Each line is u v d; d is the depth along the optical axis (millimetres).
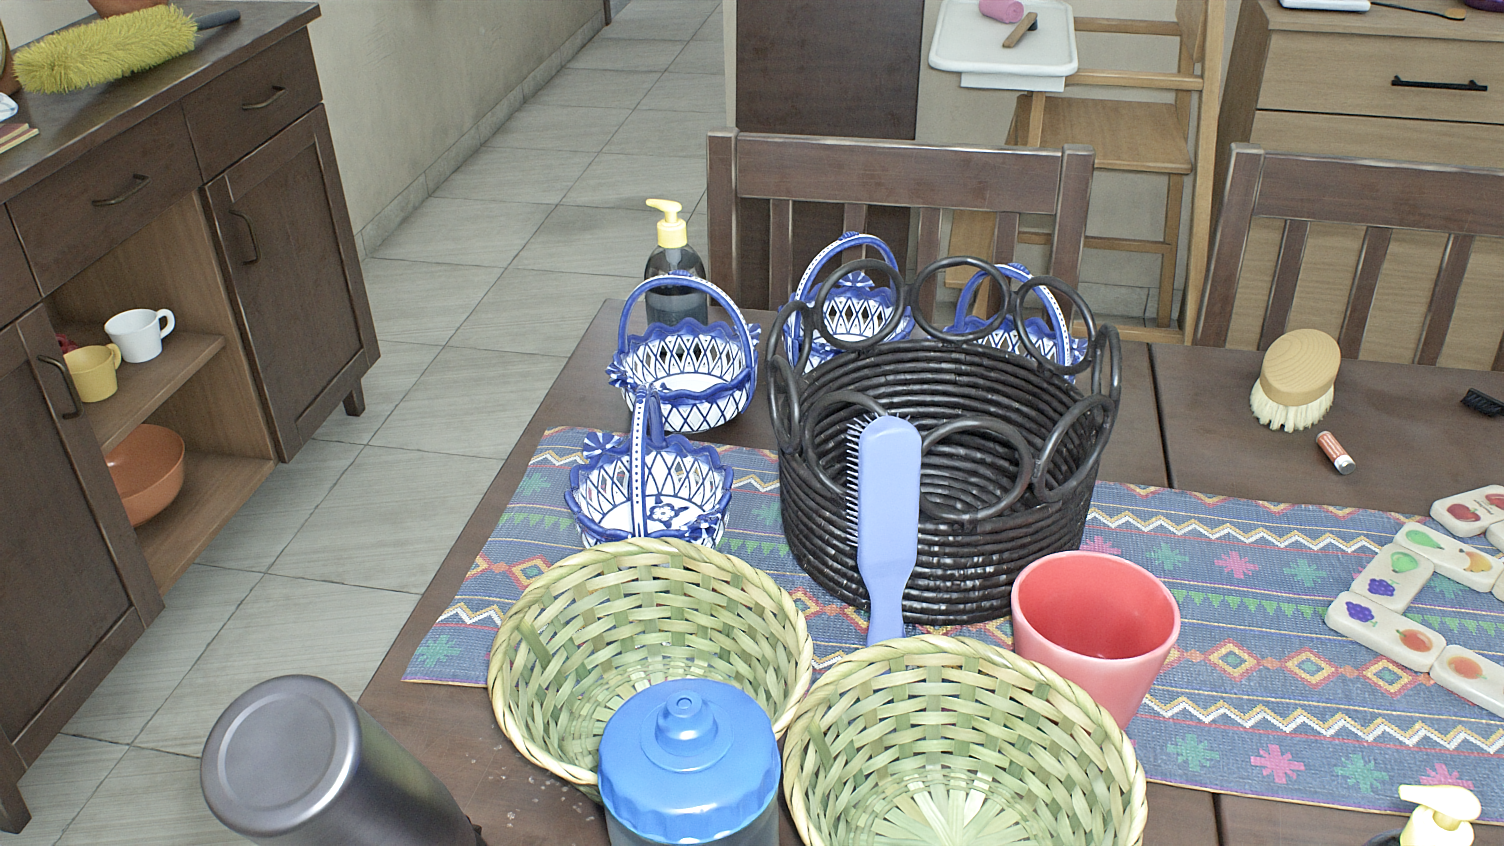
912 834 743
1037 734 746
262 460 2137
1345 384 1162
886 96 2524
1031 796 757
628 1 5166
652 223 3259
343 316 2309
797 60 2529
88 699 1845
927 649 755
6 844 1620
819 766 790
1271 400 1096
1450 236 1227
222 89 1856
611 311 1314
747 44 2536
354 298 2331
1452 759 776
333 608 2011
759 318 1294
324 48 2824
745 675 832
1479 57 2008
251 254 1990
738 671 836
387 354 2707
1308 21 2024
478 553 978
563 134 3838
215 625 1980
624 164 3615
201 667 1900
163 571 1889
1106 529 983
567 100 4111
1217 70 1999
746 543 980
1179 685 839
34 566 1567
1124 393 1157
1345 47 2045
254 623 1983
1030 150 1246
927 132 2632
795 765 678
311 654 1921
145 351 1912
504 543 985
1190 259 2169
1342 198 1229
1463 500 986
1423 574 912
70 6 2016
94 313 2025
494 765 796
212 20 1909
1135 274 2723
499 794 776
